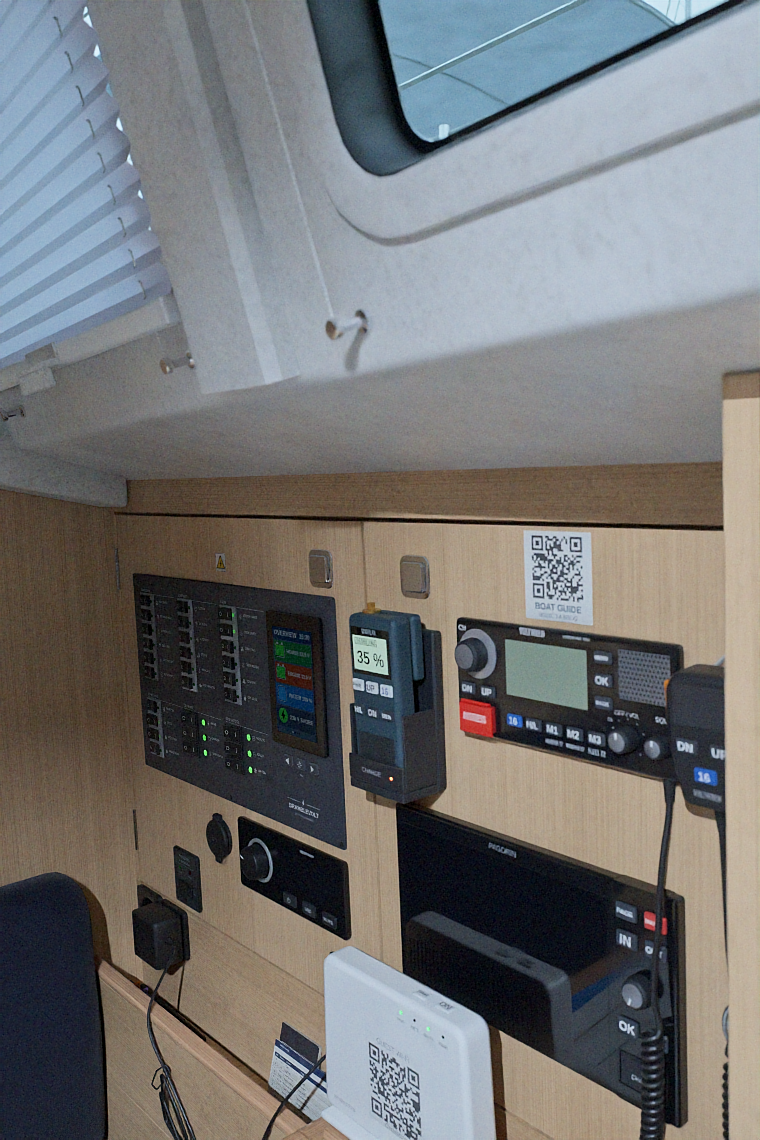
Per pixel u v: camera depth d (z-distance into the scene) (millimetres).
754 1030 452
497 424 595
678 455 586
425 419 616
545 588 695
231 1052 1109
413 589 796
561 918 697
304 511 898
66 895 1132
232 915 1077
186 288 606
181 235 590
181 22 529
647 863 653
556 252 409
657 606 628
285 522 930
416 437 668
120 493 1143
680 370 443
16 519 1136
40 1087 1096
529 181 400
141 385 764
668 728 592
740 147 334
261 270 566
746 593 434
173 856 1170
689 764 584
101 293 707
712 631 600
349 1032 803
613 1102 694
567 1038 704
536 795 722
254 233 562
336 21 473
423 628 797
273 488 932
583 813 690
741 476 431
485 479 724
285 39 483
